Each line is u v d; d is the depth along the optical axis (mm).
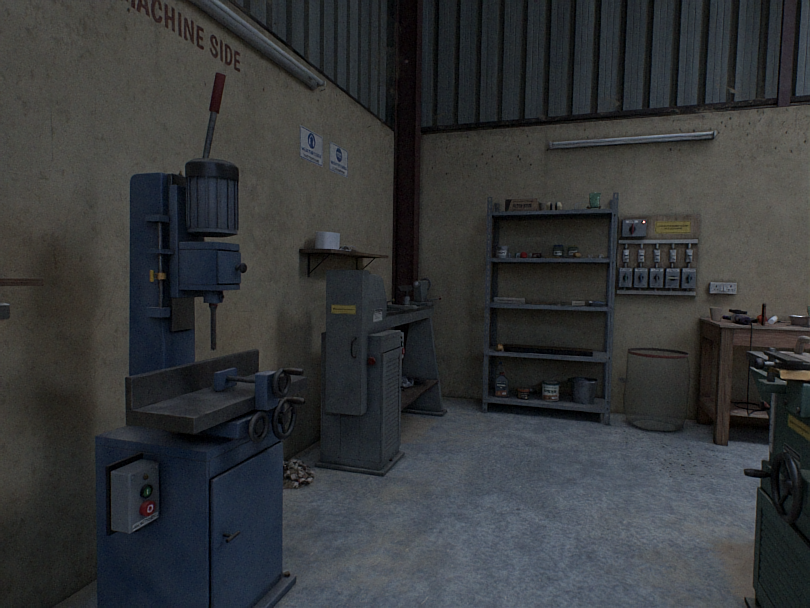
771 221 3996
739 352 4105
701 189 4134
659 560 2118
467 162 4716
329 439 3060
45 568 1736
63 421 1777
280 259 3024
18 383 1631
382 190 4532
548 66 4570
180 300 1719
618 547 2213
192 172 1600
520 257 4336
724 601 1858
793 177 3938
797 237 3948
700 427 4032
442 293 4849
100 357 1905
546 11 4556
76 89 1784
